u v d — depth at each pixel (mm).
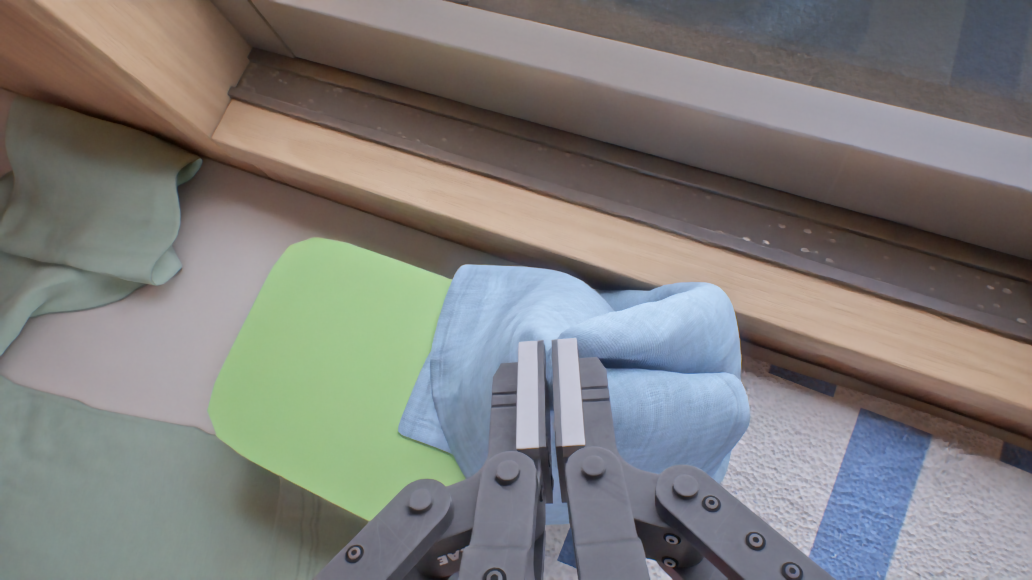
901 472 308
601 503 131
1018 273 270
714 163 294
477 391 247
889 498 306
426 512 134
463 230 338
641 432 203
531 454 146
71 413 402
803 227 294
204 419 388
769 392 328
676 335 200
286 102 363
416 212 341
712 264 297
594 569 115
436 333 305
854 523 306
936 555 296
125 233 418
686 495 129
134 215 418
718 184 303
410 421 297
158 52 319
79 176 423
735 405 226
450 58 298
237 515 366
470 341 286
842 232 290
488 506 133
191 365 400
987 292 273
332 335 320
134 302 420
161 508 374
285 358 322
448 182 332
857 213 288
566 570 308
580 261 309
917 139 240
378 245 402
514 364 171
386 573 124
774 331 293
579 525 128
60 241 430
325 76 359
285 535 356
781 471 317
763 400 328
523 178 321
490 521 130
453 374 283
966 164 235
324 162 348
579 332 178
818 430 319
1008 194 234
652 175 313
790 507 312
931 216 266
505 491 136
